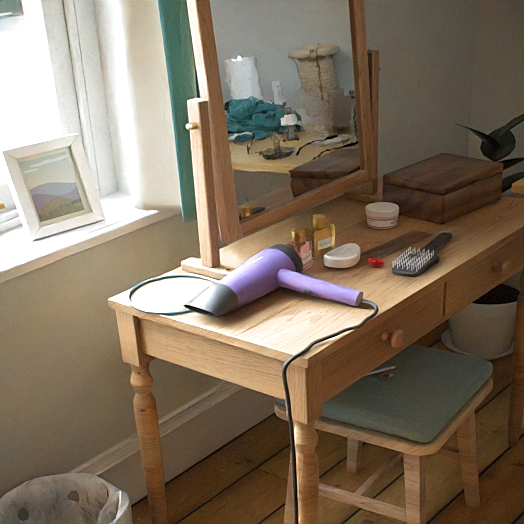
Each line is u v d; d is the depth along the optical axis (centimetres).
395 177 210.6
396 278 182.4
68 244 192.7
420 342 302.6
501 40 292.1
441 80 289.0
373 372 203.3
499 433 254.1
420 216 210.2
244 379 169.8
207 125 172.2
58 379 203.6
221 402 246.6
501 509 224.8
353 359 170.0
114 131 214.9
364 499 204.6
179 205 200.4
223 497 233.0
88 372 209.8
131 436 226.8
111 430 221.0
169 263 219.7
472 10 291.1
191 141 173.9
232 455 249.2
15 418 197.5
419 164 218.6
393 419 187.7
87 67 205.6
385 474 215.4
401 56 268.6
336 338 160.7
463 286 195.8
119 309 177.9
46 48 200.0
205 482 238.9
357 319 166.9
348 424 194.4
